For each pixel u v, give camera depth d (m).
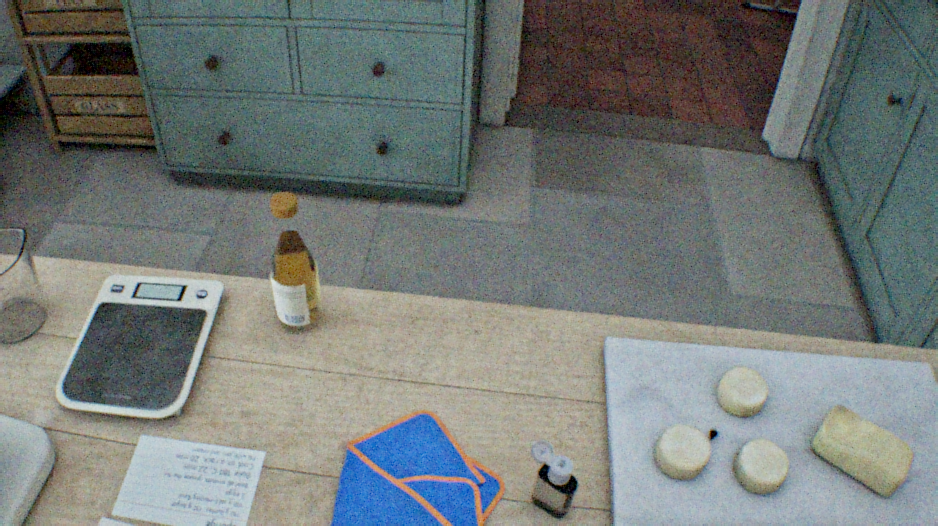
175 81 2.296
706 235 2.349
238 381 0.938
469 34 2.015
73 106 2.672
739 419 0.834
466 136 2.255
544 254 2.321
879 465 0.728
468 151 2.294
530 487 0.819
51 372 0.959
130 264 2.378
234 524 0.805
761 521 0.744
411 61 2.108
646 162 2.616
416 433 0.872
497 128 2.781
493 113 2.753
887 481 0.726
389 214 2.480
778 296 2.156
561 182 2.554
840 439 0.776
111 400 0.898
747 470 0.762
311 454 0.863
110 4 2.339
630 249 2.321
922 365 0.863
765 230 2.355
